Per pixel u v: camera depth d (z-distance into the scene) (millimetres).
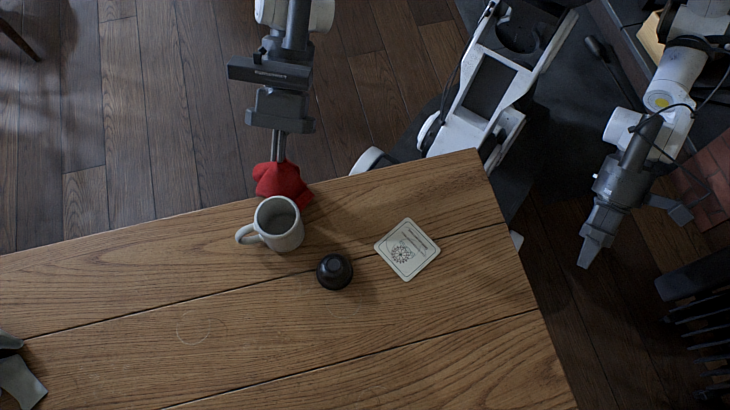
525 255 1724
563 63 2047
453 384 866
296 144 1896
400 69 2036
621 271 1702
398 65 2044
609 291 1674
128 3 2177
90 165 1858
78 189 1819
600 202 886
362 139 1905
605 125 1929
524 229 1762
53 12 2158
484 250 963
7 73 2027
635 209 1794
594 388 1551
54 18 2144
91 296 924
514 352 887
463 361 881
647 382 1557
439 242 969
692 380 1559
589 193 1813
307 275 943
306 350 888
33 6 2173
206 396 858
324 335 899
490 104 1162
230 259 954
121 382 865
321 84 2006
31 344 889
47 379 865
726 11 842
